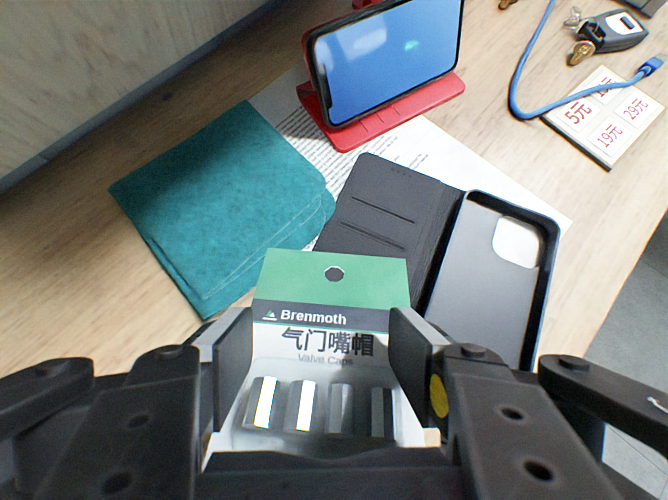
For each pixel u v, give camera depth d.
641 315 1.031
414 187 0.256
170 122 0.272
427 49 0.264
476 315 0.223
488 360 0.063
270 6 0.324
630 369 0.972
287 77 0.294
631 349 0.993
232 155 0.252
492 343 0.217
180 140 0.266
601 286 0.239
